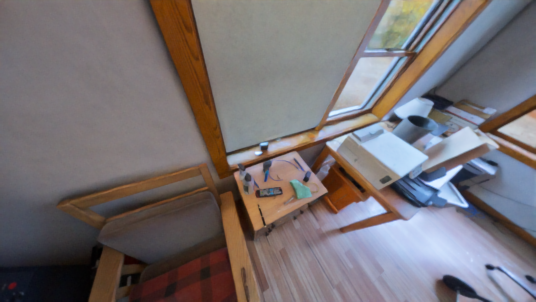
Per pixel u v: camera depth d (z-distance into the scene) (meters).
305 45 0.589
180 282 0.687
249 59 0.529
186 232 0.748
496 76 1.352
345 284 1.101
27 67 0.267
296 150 1.124
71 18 0.252
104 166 0.499
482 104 1.475
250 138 0.889
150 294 0.659
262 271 1.113
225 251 0.807
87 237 0.752
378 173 0.868
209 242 0.880
